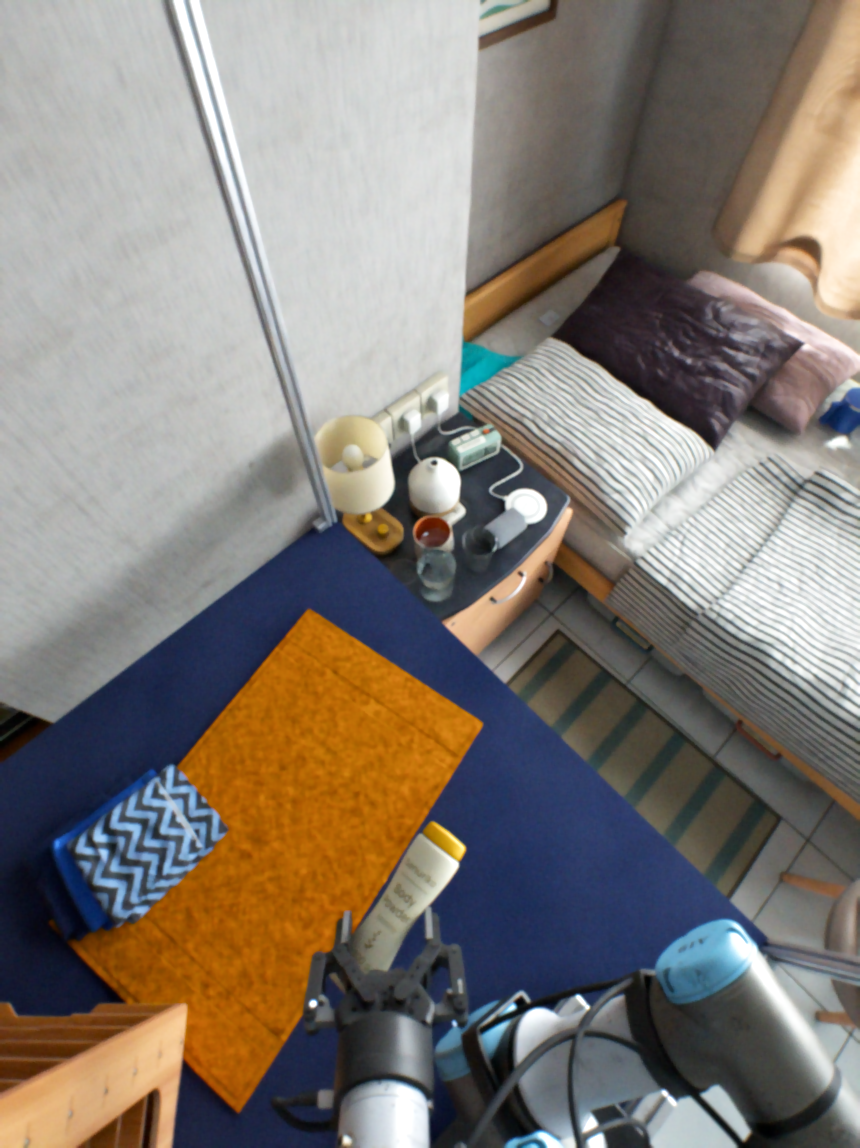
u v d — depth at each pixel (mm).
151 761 823
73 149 557
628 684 1668
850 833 1472
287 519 1255
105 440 806
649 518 1465
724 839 1468
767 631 1262
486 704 858
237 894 740
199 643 907
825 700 1209
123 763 822
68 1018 621
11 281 595
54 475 784
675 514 1470
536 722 845
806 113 1290
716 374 1498
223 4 561
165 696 868
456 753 822
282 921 725
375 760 818
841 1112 343
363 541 1236
